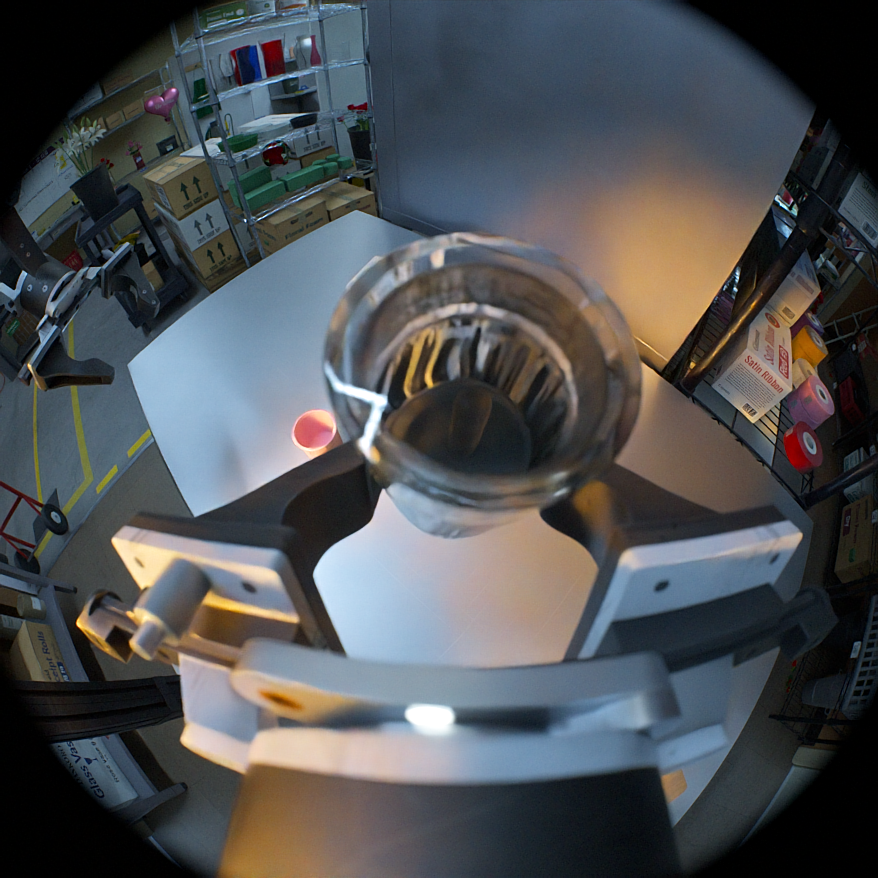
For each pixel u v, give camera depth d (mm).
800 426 400
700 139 209
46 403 1480
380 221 617
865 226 158
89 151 1355
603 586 53
